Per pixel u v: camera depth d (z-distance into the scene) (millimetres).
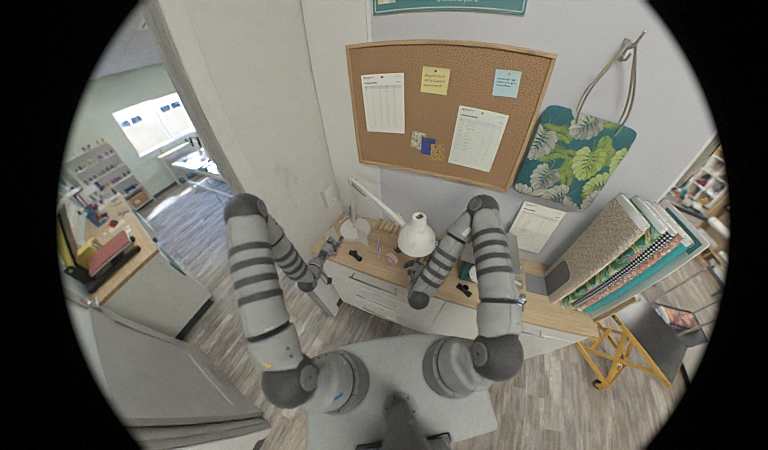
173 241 2168
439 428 359
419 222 543
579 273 617
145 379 488
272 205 733
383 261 984
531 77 452
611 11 249
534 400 1001
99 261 726
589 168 509
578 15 295
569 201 621
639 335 719
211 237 2242
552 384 1055
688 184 1911
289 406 266
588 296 641
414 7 434
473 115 607
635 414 729
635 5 209
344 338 1424
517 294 373
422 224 550
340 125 845
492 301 375
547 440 793
